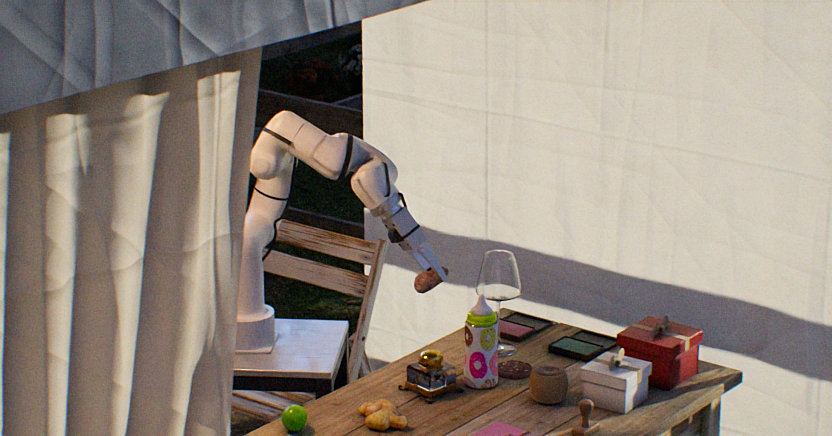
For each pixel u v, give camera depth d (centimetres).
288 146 429.2
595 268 501.6
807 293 464.4
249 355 443.8
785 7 449.9
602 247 498.4
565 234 504.9
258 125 727.7
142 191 265.3
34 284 251.8
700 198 477.5
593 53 484.7
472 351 429.9
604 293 501.7
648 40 474.8
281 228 527.5
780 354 474.2
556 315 513.7
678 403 424.8
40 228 250.2
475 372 430.9
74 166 254.7
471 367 431.1
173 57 251.7
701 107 470.7
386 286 547.2
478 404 424.4
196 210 272.1
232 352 285.4
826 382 467.9
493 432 410.0
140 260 268.4
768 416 481.2
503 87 505.3
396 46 522.5
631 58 478.8
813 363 468.4
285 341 451.8
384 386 433.5
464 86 511.4
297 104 713.1
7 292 250.4
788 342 471.7
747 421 486.0
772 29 453.2
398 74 524.6
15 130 245.5
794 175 459.5
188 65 266.7
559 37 490.4
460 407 422.9
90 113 255.1
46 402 256.3
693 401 425.8
